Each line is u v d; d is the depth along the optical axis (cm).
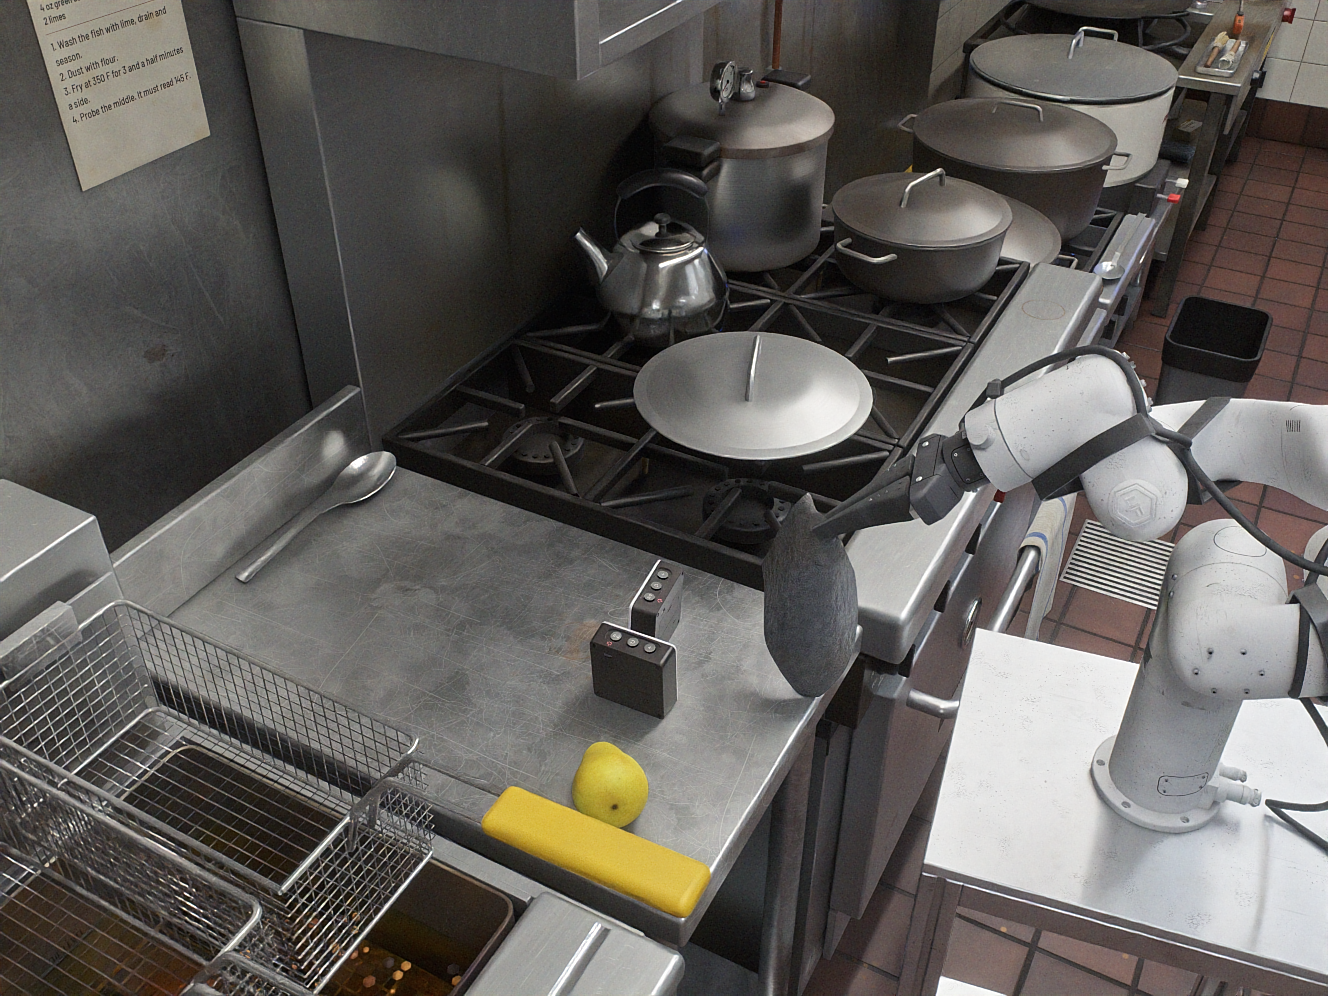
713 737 119.1
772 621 122.6
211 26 130.3
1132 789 123.3
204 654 127.7
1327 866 119.2
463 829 111.9
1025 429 101.5
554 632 130.6
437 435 160.4
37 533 103.5
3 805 103.4
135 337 133.3
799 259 197.4
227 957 72.6
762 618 132.4
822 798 153.6
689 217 191.8
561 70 115.4
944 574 142.9
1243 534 108.9
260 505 140.0
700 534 143.3
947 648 175.3
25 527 104.2
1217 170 410.2
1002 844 121.0
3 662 98.3
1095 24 366.0
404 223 151.4
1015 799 125.4
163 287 134.7
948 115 268.9
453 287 164.3
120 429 135.1
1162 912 115.0
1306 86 473.7
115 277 128.7
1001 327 182.1
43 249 120.3
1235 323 317.5
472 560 139.8
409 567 138.8
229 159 137.7
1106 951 204.1
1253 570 105.2
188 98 130.0
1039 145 255.0
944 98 385.7
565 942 101.6
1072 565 282.0
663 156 180.9
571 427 161.7
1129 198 311.1
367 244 146.4
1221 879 117.9
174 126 129.5
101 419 132.4
